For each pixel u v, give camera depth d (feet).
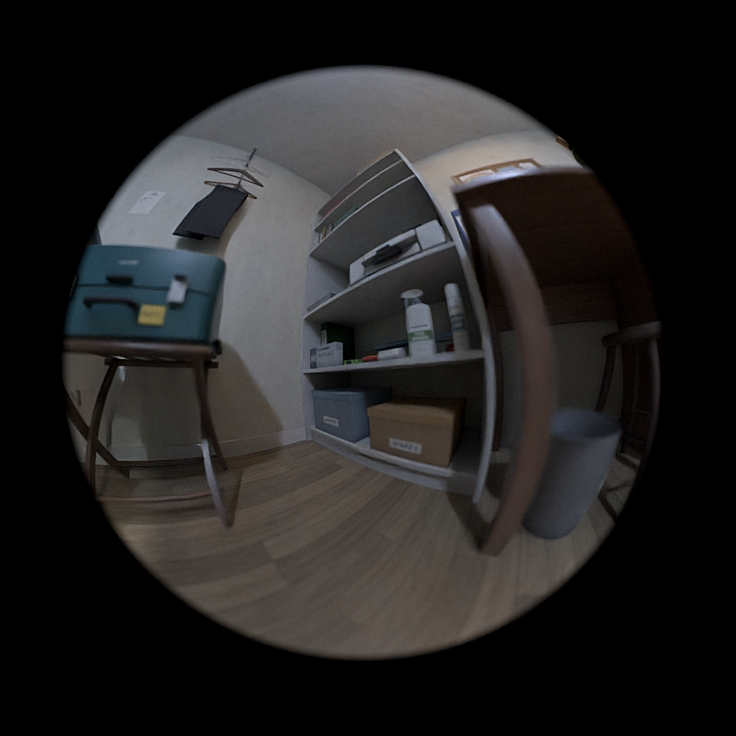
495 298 1.686
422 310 1.581
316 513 0.977
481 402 1.972
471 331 2.054
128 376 0.607
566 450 0.320
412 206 1.849
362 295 2.193
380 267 1.690
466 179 1.557
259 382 2.298
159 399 0.999
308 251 3.099
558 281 0.899
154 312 0.415
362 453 1.912
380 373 3.299
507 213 0.486
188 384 1.396
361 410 2.153
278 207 2.413
